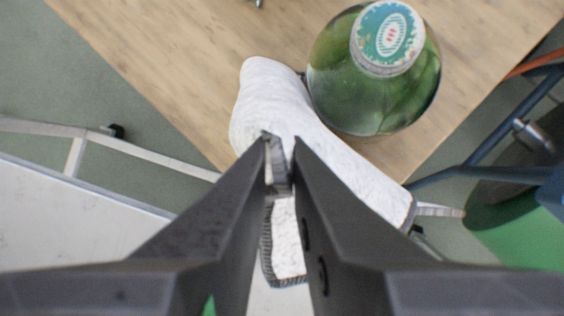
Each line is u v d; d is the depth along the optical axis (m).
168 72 0.422
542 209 0.653
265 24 0.411
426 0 0.392
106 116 1.303
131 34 0.428
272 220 0.136
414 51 0.202
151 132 1.284
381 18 0.204
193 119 0.418
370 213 0.086
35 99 1.333
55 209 0.471
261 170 0.109
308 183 0.098
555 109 0.883
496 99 1.160
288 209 0.136
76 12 0.436
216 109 0.416
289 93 0.235
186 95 0.420
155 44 0.424
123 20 0.429
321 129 0.168
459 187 1.169
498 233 0.730
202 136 0.417
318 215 0.088
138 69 0.426
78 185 0.476
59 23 1.327
